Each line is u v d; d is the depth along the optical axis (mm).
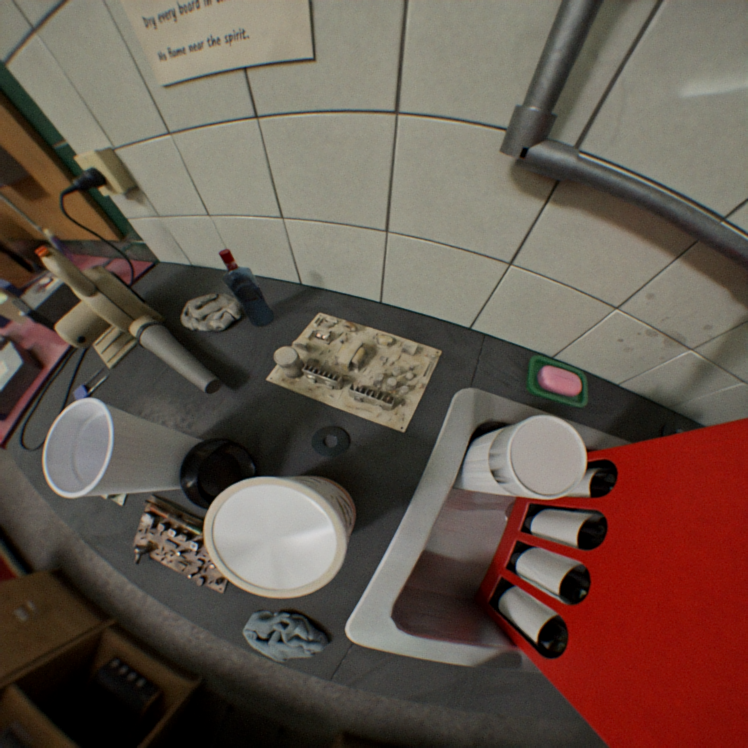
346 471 290
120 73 96
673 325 203
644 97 61
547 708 129
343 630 197
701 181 83
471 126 126
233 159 203
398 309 403
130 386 329
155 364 348
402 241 276
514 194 172
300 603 212
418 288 347
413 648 184
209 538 134
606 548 180
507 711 132
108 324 307
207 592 207
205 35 74
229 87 118
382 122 141
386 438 310
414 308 393
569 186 142
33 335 394
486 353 370
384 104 124
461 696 148
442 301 355
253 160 202
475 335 385
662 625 85
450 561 367
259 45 83
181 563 214
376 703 542
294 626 185
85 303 249
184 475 198
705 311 164
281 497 153
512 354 371
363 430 313
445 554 374
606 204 139
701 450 134
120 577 732
